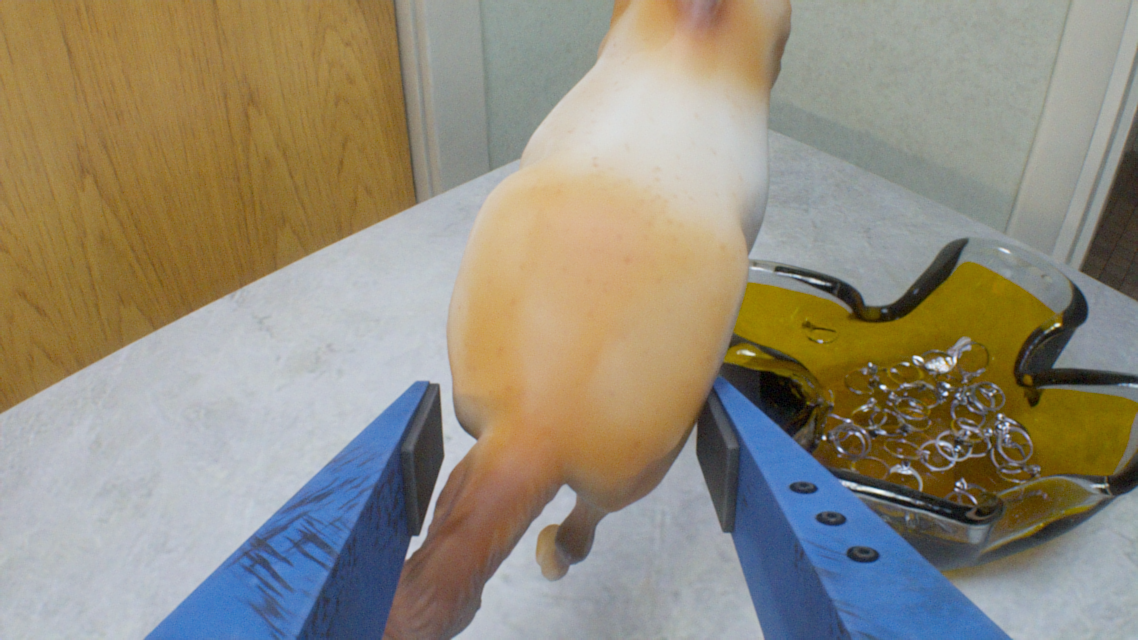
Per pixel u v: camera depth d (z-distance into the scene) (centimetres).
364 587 10.5
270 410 46.9
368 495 11.0
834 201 65.0
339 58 69.4
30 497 41.1
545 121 16.3
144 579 37.5
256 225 71.0
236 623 7.9
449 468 43.8
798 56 78.8
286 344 51.5
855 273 57.4
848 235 61.2
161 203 63.0
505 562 39.2
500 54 80.6
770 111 84.5
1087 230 68.5
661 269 13.4
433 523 14.9
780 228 61.8
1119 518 39.9
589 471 13.8
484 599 37.5
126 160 59.0
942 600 8.1
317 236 76.7
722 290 13.9
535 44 83.4
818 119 80.7
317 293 55.6
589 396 13.4
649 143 14.5
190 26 57.9
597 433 13.5
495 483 13.5
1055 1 58.0
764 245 60.0
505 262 13.7
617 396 13.4
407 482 13.3
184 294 68.5
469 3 72.7
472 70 76.8
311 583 8.7
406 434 13.7
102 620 35.5
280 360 50.3
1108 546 38.6
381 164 78.4
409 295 55.4
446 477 43.3
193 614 8.0
